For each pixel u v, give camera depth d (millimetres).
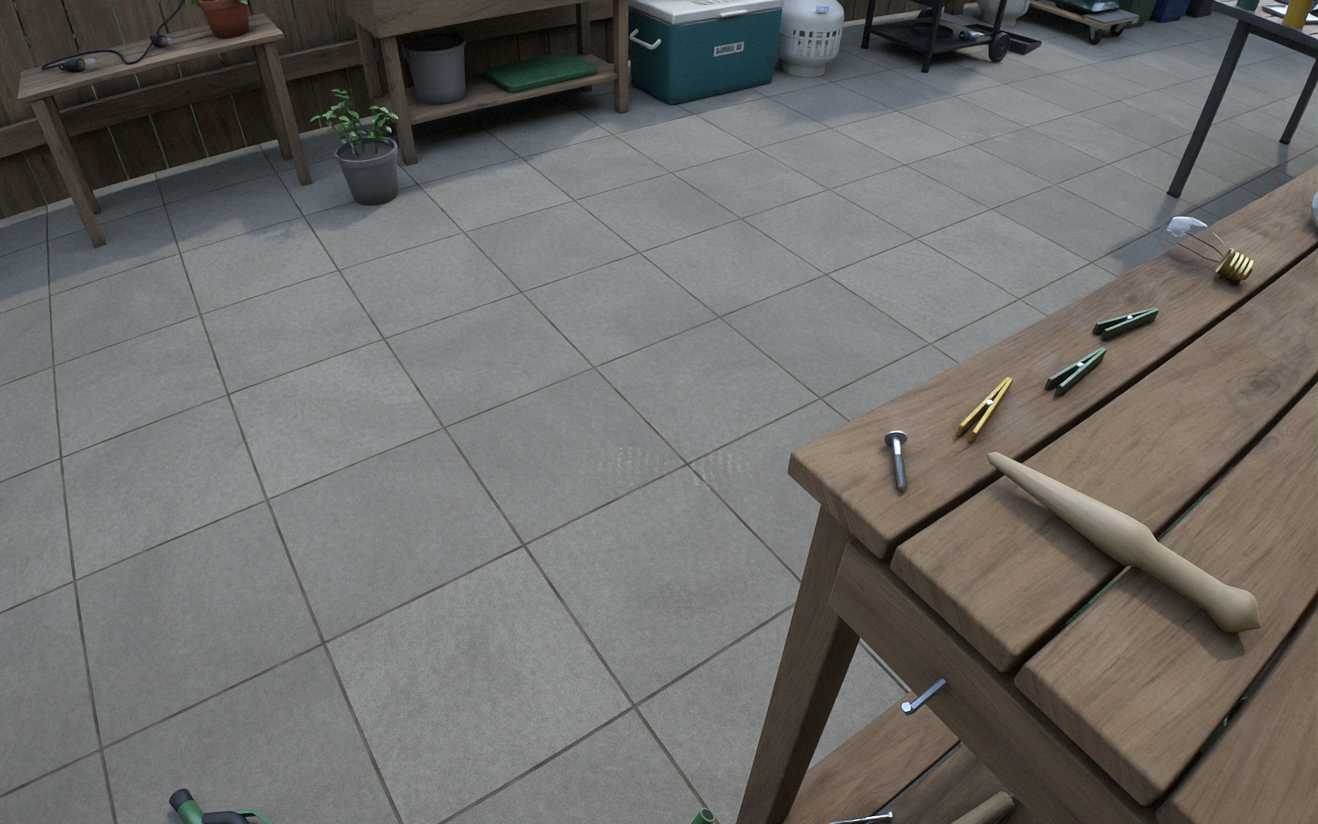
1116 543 414
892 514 450
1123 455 491
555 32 3229
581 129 2983
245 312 2040
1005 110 3299
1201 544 436
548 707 1246
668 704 1255
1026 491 456
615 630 1355
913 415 515
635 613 1381
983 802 897
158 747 1158
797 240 2382
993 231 2465
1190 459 490
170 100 2490
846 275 2239
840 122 3105
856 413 1794
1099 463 485
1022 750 403
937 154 2903
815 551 549
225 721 1200
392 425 1727
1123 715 357
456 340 1965
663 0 3050
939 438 499
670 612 1385
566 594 1408
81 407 1746
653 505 1571
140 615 1338
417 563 1450
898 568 438
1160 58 4129
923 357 1958
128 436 1678
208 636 1315
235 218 2428
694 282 2192
